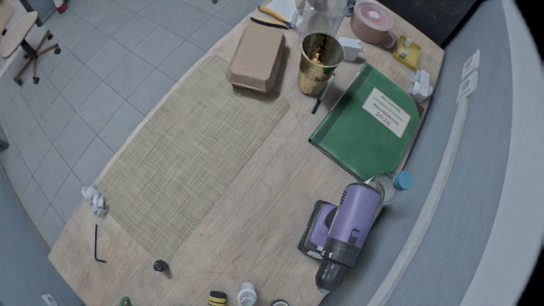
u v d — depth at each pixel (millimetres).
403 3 819
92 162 1539
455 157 419
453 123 475
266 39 669
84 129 1601
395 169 656
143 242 581
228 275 571
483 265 199
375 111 676
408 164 660
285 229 606
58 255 551
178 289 555
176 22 1874
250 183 633
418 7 783
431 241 346
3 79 1729
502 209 217
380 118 671
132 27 1862
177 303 544
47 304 867
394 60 760
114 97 1674
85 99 1667
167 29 1852
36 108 1639
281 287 567
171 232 592
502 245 185
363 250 587
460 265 242
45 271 1095
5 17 1201
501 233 197
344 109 673
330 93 710
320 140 646
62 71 1739
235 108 684
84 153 1553
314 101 700
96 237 574
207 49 1799
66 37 1850
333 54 612
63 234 570
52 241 1366
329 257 391
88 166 1530
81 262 553
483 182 288
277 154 656
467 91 474
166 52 1787
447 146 453
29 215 1398
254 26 682
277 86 709
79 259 555
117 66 1748
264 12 789
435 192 406
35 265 1046
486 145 323
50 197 1452
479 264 207
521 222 169
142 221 595
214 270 573
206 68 716
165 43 1811
